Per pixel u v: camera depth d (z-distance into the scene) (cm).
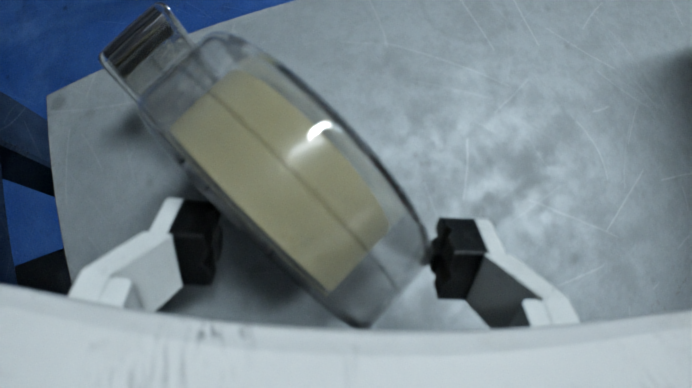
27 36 104.7
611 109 19.6
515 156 18.7
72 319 5.8
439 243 11.6
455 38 19.8
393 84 19.1
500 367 6.1
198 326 6.3
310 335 6.5
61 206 17.1
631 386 5.7
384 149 18.4
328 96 18.8
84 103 18.2
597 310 17.4
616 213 18.4
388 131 18.6
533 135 19.0
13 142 25.1
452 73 19.4
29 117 28.1
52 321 5.6
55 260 71.2
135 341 5.7
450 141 18.7
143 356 5.5
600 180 18.7
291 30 19.4
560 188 18.5
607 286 17.7
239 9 108.6
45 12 106.7
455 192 18.2
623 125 19.5
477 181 18.3
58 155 17.5
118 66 12.7
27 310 5.7
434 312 17.1
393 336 6.6
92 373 5.1
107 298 7.2
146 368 5.4
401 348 6.4
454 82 19.3
